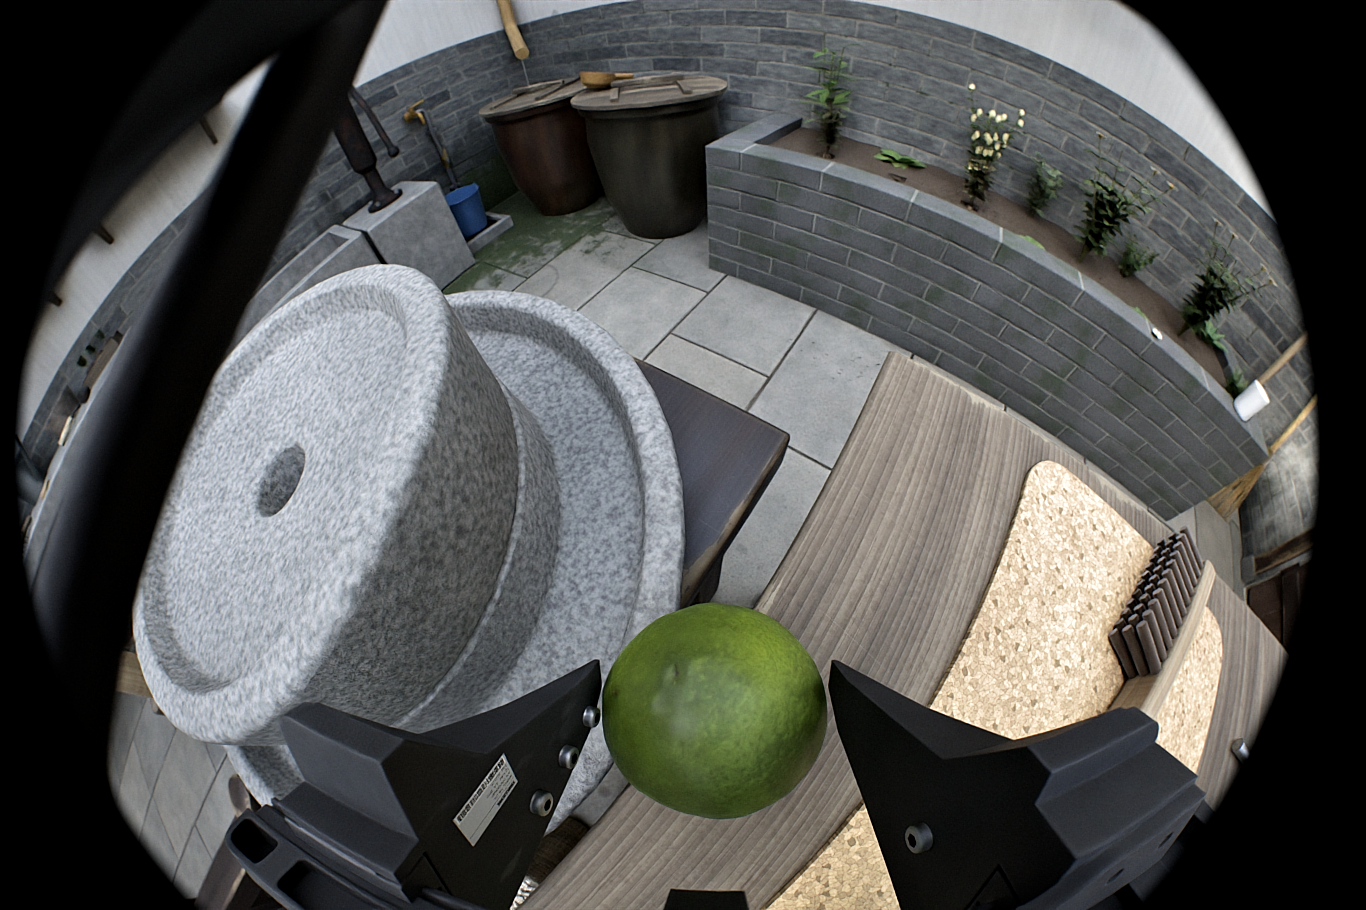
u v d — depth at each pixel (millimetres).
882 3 640
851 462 192
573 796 148
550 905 102
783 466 988
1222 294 383
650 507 218
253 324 1098
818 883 99
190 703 77
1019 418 986
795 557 172
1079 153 613
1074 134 583
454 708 178
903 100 881
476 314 339
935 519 173
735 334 1222
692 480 306
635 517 252
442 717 175
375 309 205
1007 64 570
